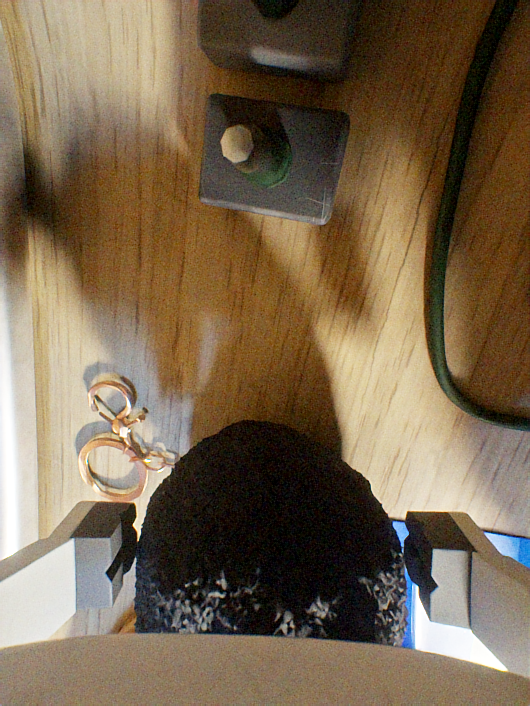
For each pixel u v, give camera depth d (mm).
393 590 95
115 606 191
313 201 100
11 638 84
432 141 105
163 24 109
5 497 150
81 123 122
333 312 124
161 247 129
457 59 99
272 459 100
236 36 92
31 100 123
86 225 132
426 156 106
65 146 125
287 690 52
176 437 152
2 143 113
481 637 90
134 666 55
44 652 58
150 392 148
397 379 127
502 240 109
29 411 147
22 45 119
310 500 95
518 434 125
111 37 113
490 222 108
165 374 144
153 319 138
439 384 122
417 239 113
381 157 108
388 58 101
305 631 80
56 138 125
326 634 82
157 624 89
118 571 98
